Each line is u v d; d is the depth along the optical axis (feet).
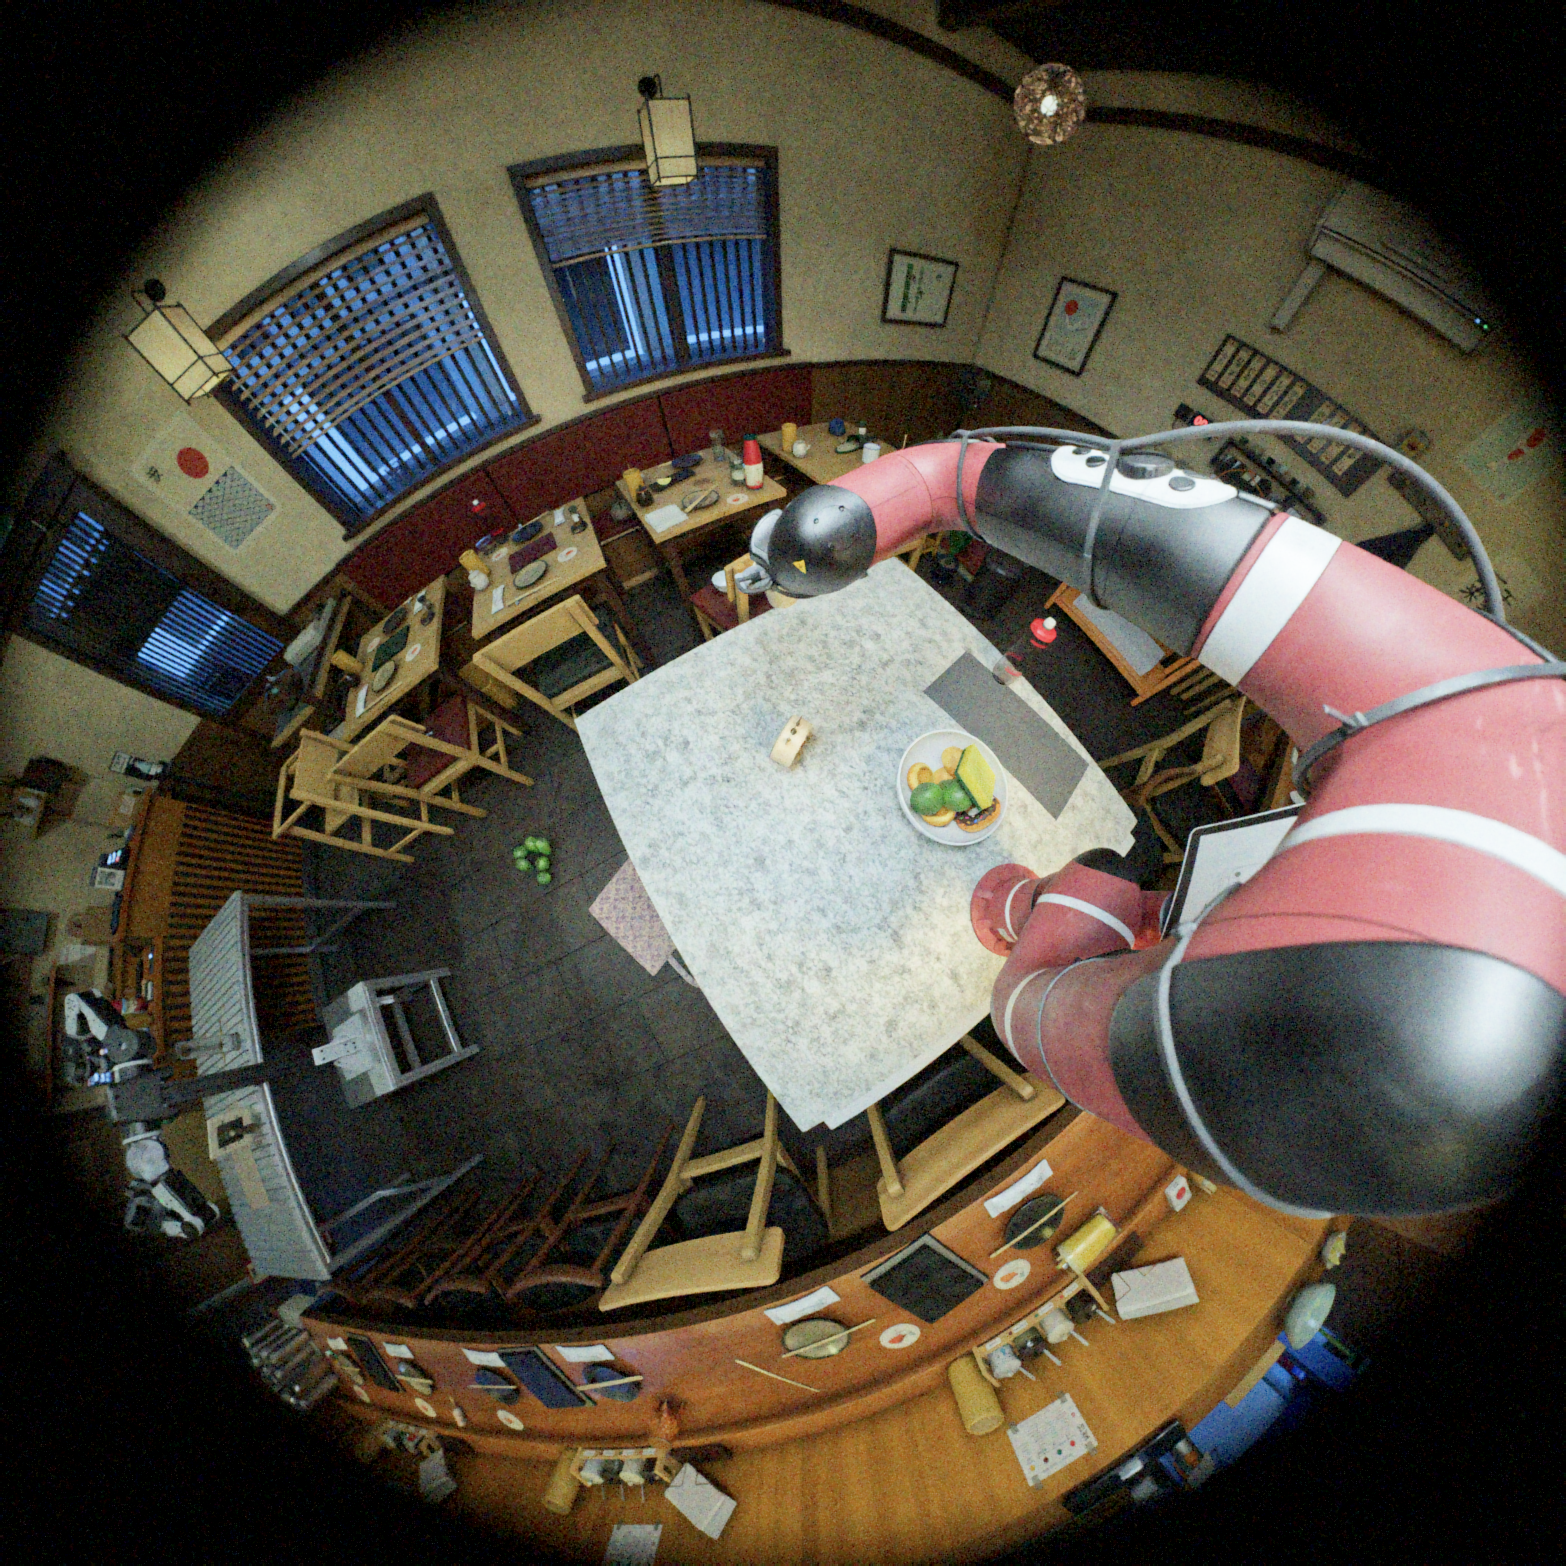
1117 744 5.074
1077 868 1.158
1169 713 5.350
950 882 2.171
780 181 1.752
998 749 2.521
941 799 1.968
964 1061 2.353
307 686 2.406
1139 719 5.278
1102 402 4.137
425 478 3.075
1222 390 2.250
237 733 2.825
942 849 2.254
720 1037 3.604
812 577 0.861
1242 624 0.281
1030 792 2.390
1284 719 0.272
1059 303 3.274
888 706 2.659
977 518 0.705
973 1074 2.289
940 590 6.295
